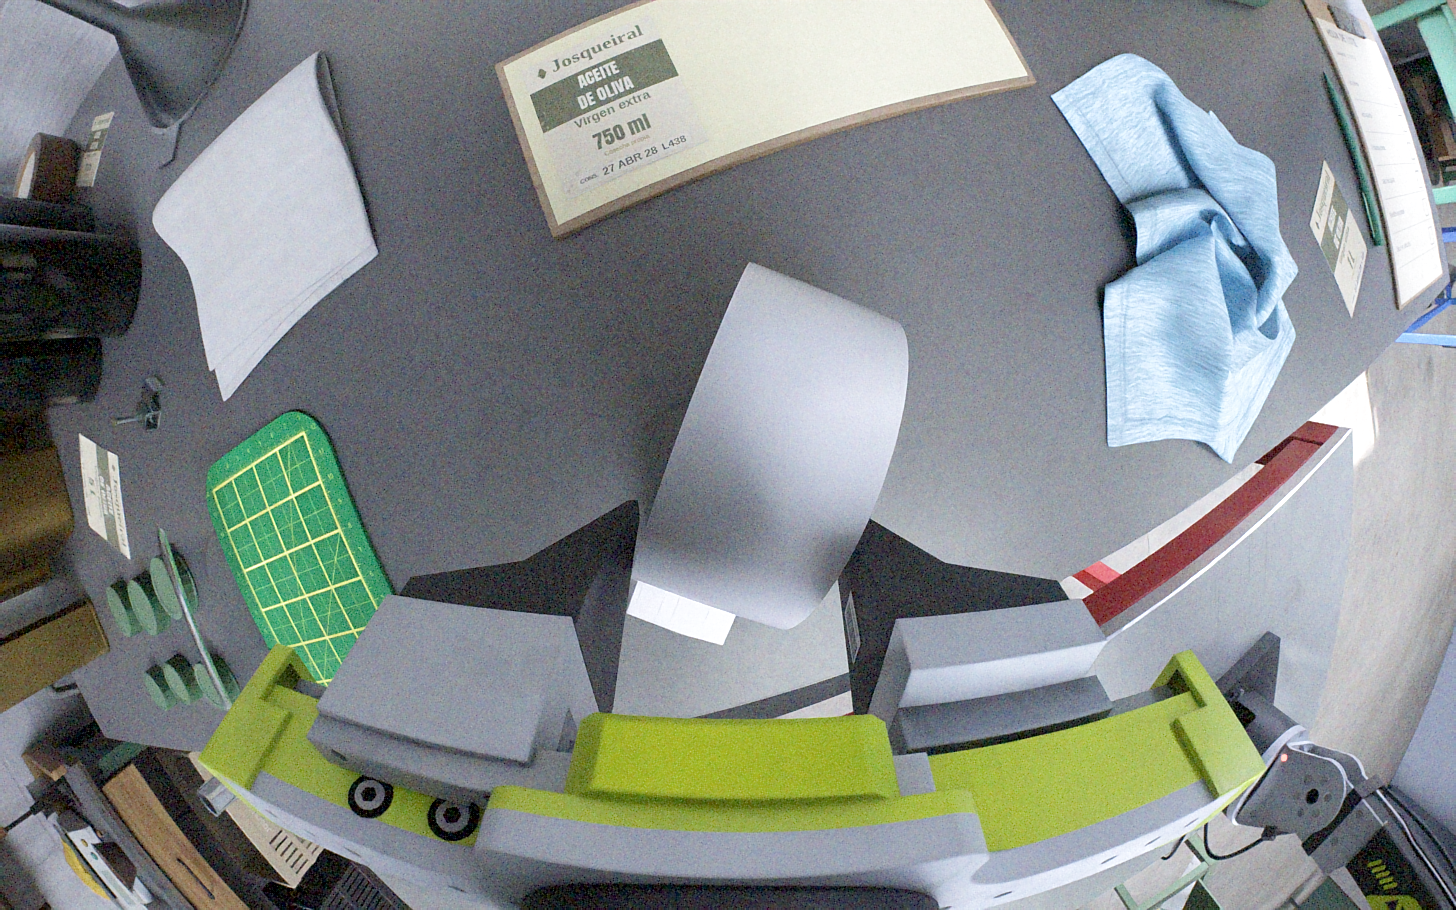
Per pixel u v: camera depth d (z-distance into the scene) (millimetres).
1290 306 185
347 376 202
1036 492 203
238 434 207
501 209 191
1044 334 194
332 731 55
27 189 148
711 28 174
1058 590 84
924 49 173
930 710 73
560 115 179
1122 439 197
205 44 157
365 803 53
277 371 202
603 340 198
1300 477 246
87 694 265
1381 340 182
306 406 204
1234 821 193
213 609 224
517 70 177
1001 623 76
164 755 742
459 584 89
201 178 162
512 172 189
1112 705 66
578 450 204
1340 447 236
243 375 199
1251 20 157
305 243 187
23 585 192
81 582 235
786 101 178
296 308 193
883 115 178
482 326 198
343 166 183
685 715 219
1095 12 169
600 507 207
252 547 212
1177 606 254
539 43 175
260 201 179
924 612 83
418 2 176
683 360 198
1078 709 67
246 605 222
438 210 192
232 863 868
